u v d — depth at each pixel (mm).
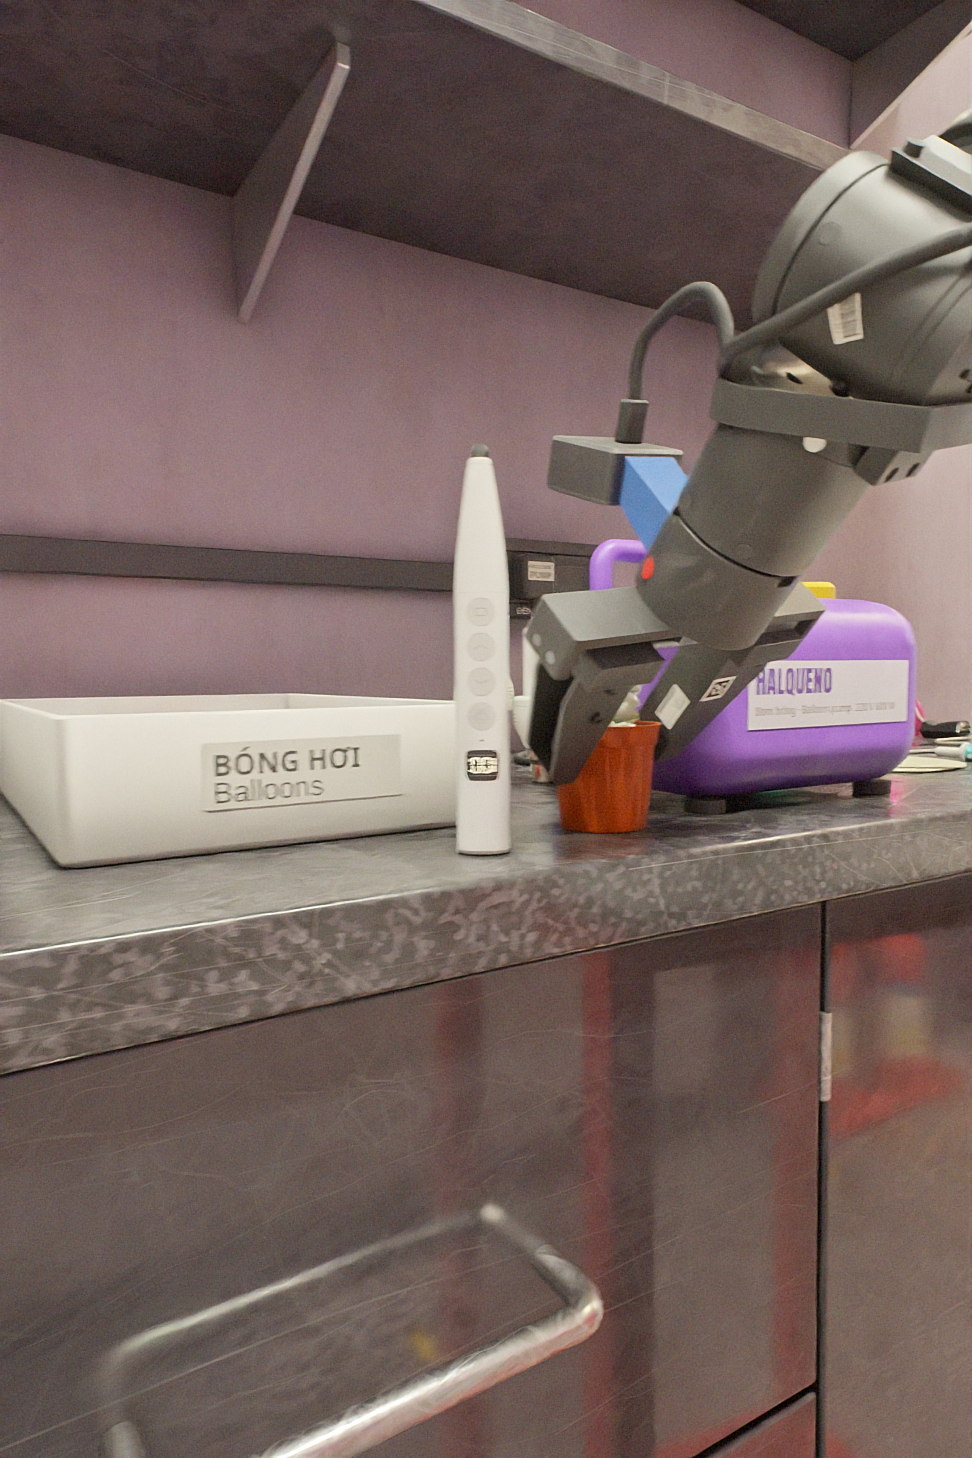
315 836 411
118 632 695
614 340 920
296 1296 319
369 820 424
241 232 704
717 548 338
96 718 360
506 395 859
